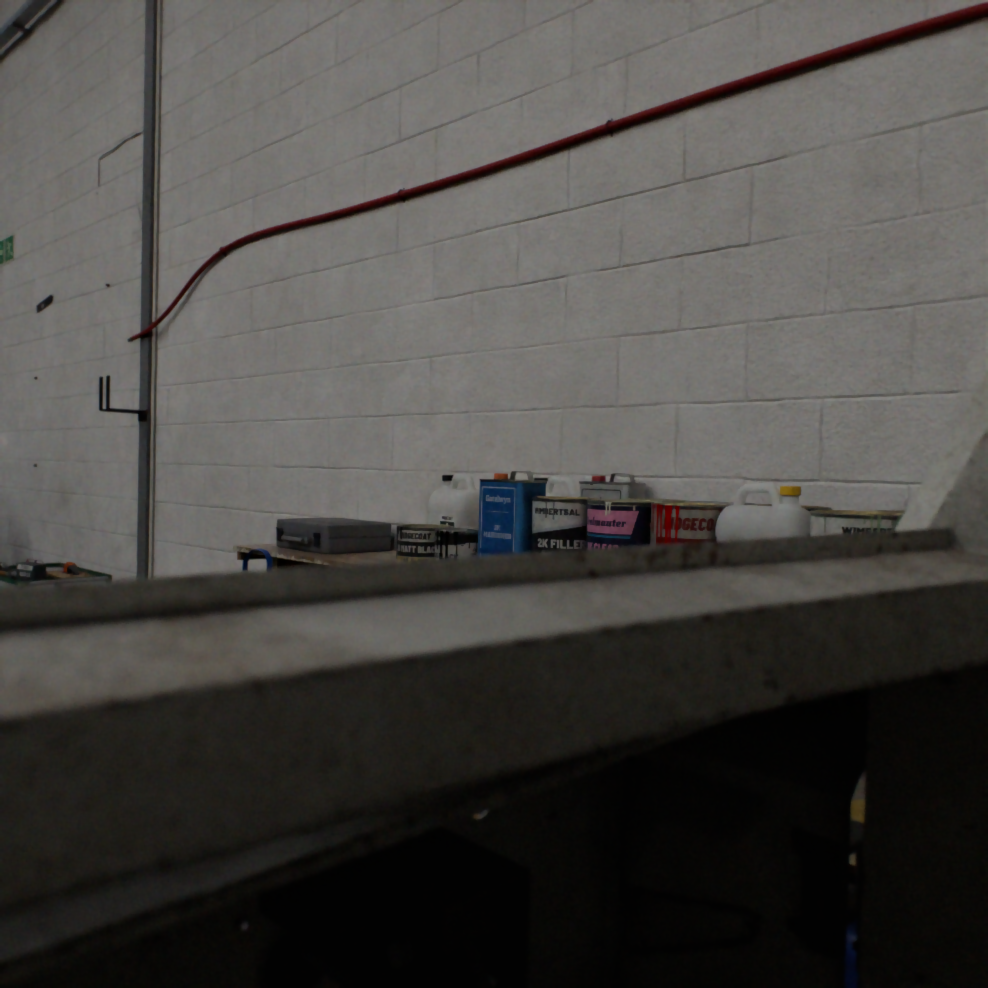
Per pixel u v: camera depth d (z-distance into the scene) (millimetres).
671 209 2330
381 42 3190
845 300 2008
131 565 4662
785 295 2109
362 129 3264
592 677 344
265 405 3734
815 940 732
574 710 337
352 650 293
